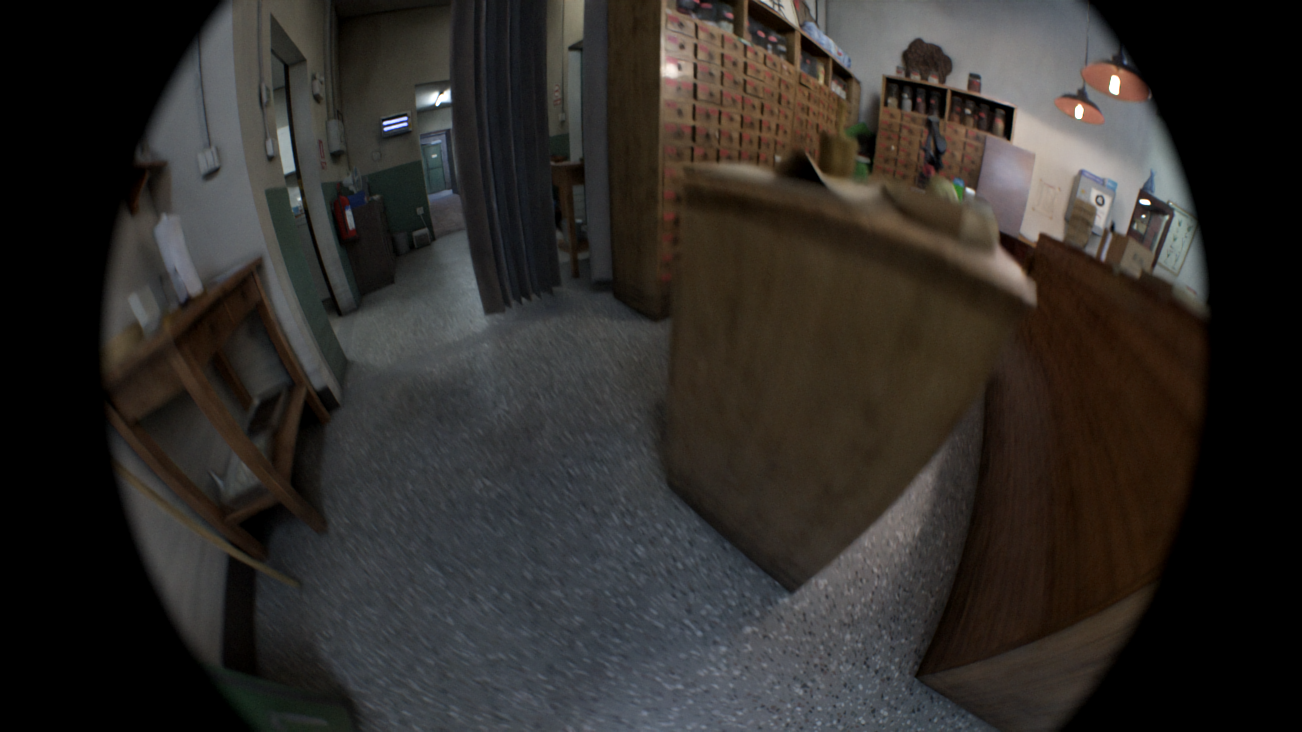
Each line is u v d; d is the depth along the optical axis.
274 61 0.933
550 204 1.819
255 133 0.480
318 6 0.720
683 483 0.898
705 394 0.670
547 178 1.722
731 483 0.714
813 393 0.461
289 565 0.499
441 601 0.607
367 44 1.713
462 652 0.505
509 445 1.096
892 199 0.495
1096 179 0.768
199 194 0.334
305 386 0.920
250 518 0.516
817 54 1.752
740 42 1.227
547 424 1.192
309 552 0.572
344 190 2.127
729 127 1.487
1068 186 1.062
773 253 0.431
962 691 0.272
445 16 2.105
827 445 0.469
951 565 0.631
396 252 3.165
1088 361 0.383
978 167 1.538
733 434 0.646
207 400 0.302
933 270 0.270
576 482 0.991
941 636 0.440
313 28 0.770
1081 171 0.866
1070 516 0.262
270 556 0.484
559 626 0.614
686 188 0.503
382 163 2.641
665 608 0.672
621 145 1.469
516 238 1.759
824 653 0.526
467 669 0.470
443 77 2.594
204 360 0.314
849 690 0.426
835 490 0.481
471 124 1.235
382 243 2.213
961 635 0.370
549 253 2.002
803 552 0.594
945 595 0.559
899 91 1.858
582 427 1.188
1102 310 0.347
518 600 0.657
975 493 0.822
